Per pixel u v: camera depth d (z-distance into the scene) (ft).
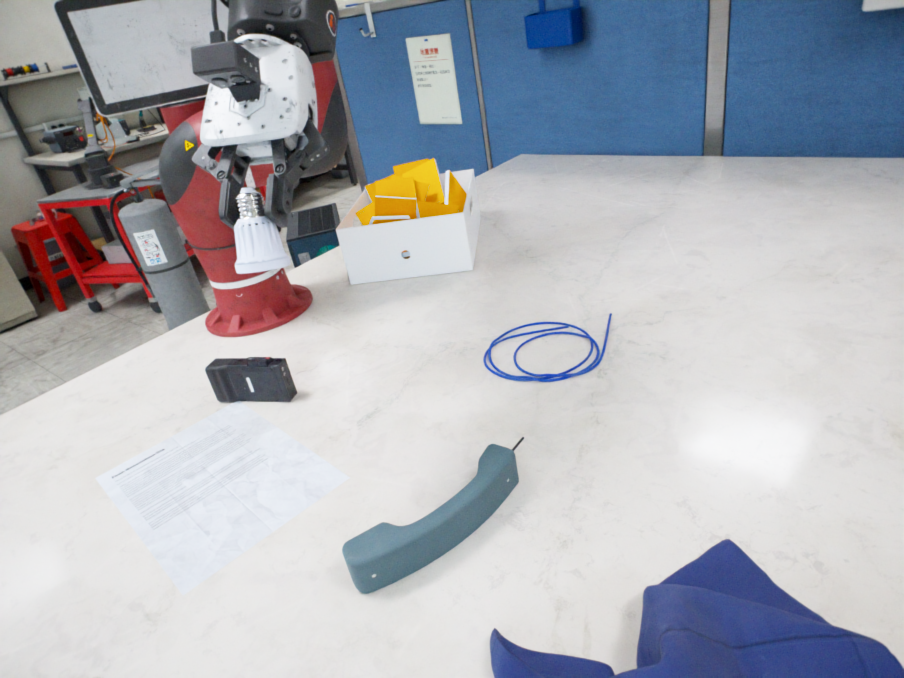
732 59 5.285
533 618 1.764
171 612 1.998
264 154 1.963
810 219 3.852
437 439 2.550
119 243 10.951
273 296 3.808
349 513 2.257
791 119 5.222
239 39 1.915
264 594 1.998
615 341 2.985
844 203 3.981
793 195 4.247
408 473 2.395
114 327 10.402
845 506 1.926
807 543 1.832
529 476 2.270
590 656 1.640
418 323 3.499
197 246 3.574
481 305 3.566
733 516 1.961
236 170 1.983
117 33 3.091
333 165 3.466
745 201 4.298
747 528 1.913
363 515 2.236
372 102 8.162
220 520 2.338
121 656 1.885
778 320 2.910
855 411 2.288
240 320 3.771
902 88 4.673
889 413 2.251
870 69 4.738
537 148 6.909
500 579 1.898
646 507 2.051
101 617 2.029
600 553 1.921
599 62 6.012
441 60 7.151
